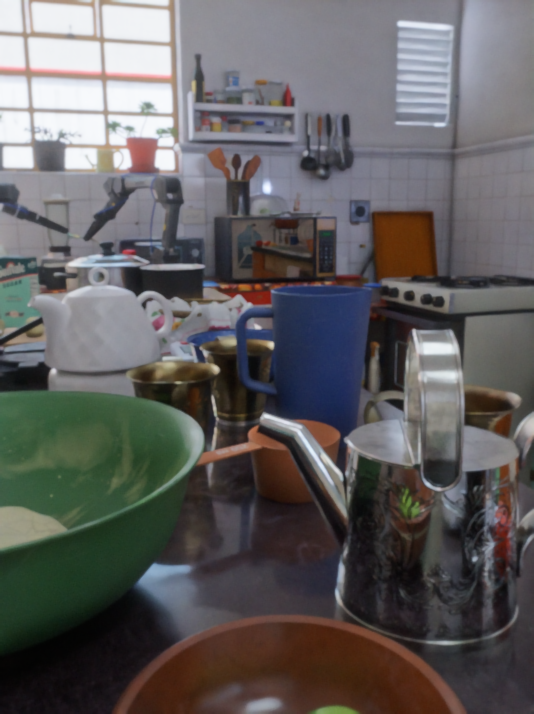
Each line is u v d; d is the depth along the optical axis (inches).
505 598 15.69
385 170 133.83
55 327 32.86
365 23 127.17
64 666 14.99
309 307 27.17
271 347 33.21
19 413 22.16
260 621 13.05
